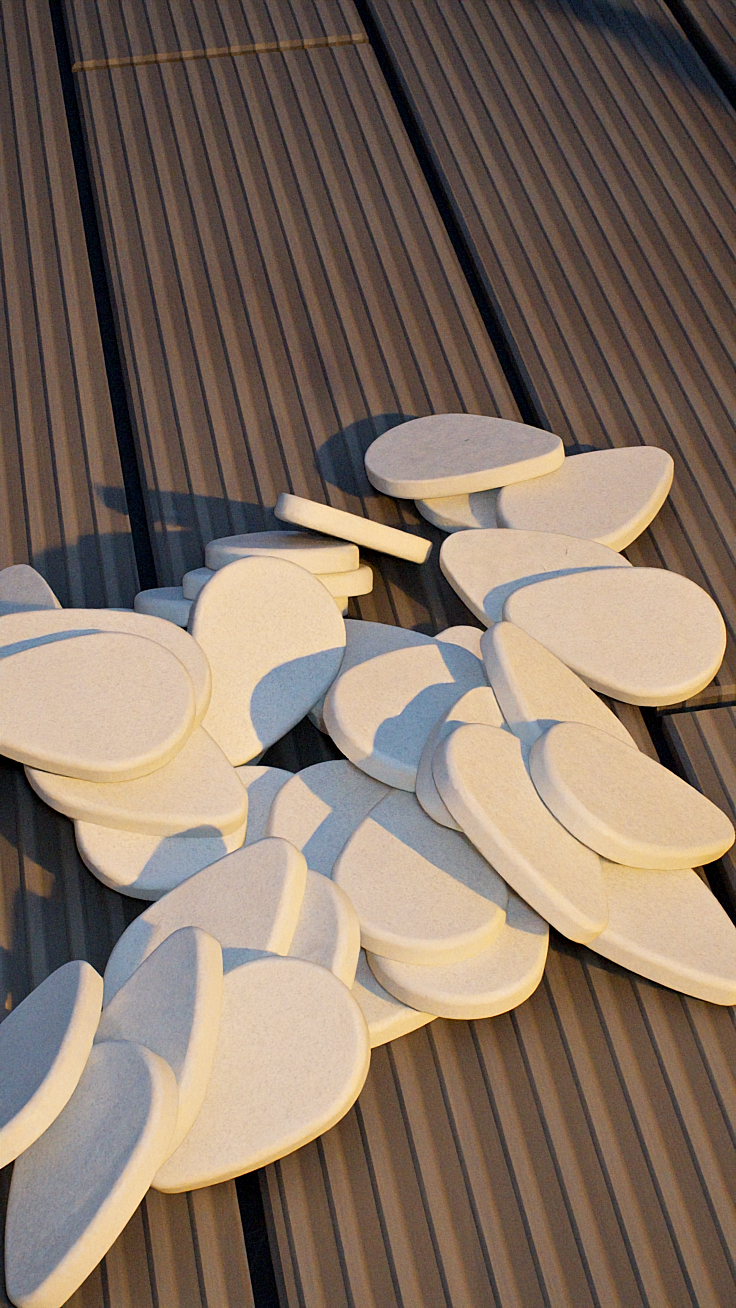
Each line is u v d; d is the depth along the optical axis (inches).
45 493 31.69
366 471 31.10
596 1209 22.33
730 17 42.71
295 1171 22.78
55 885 25.91
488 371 33.73
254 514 31.18
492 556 29.03
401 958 23.73
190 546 30.67
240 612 27.01
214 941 23.16
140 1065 22.05
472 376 33.64
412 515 31.07
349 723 25.26
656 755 27.38
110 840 25.21
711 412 32.73
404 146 39.16
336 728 25.33
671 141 39.01
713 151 38.70
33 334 34.86
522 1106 23.33
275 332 34.71
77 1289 21.79
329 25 42.90
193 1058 22.19
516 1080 23.59
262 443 32.47
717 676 28.33
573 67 41.26
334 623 27.42
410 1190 22.56
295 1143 22.35
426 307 35.14
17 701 25.17
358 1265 21.91
